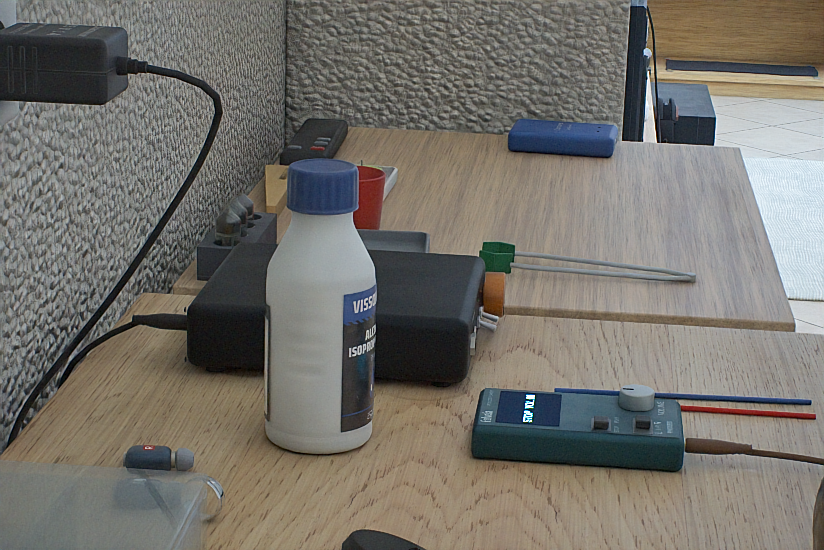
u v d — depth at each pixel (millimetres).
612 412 978
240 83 1681
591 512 895
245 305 1061
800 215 4539
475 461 955
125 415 1004
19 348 1063
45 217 1099
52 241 1117
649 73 3444
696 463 962
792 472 954
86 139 1178
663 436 945
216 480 869
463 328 1046
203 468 934
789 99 6113
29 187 1064
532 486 925
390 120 1920
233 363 1066
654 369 1107
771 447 987
